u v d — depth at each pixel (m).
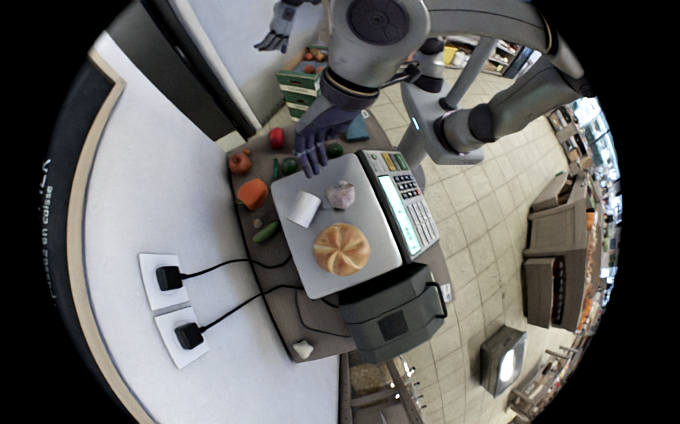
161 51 0.343
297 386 0.361
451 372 0.946
